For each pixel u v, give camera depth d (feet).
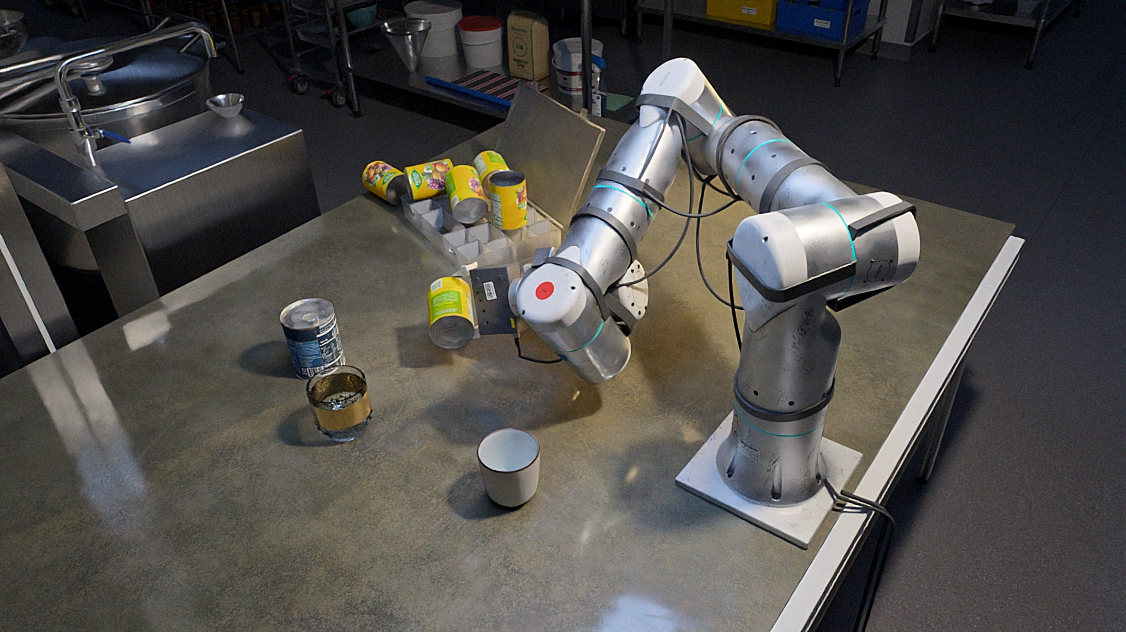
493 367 4.825
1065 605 6.424
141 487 4.127
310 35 14.672
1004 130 13.529
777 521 3.816
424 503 4.002
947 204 11.580
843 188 3.524
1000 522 7.081
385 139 13.770
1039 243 10.697
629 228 4.037
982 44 16.932
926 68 15.901
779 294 3.216
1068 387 8.450
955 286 5.397
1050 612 6.377
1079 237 10.795
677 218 6.197
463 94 12.921
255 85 15.923
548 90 12.985
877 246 3.268
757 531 3.825
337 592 3.606
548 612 3.503
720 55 16.762
